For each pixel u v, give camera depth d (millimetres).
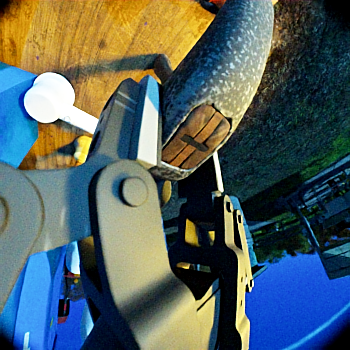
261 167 1548
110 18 141
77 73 202
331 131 1095
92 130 250
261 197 2478
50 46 148
